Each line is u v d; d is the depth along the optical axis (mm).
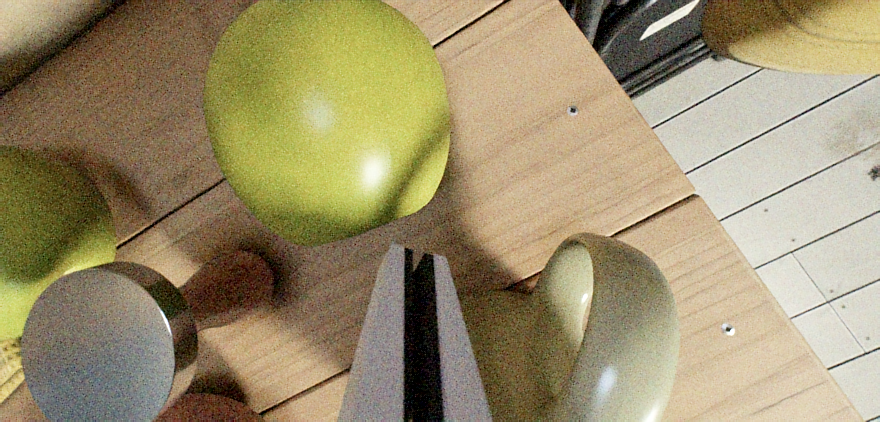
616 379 91
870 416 912
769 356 176
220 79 129
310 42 120
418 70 135
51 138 246
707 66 970
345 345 212
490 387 117
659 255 184
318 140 118
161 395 127
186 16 229
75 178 204
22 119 250
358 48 122
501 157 197
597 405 90
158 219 233
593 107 189
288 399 220
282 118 118
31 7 212
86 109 241
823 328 928
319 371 215
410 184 135
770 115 946
